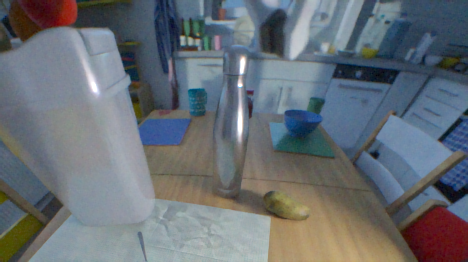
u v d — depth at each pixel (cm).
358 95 146.0
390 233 35.1
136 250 32.9
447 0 116.3
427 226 35.6
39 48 13.8
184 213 38.3
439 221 33.2
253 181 45.1
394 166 163.9
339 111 159.2
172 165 50.2
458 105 109.8
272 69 140.3
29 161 23.2
